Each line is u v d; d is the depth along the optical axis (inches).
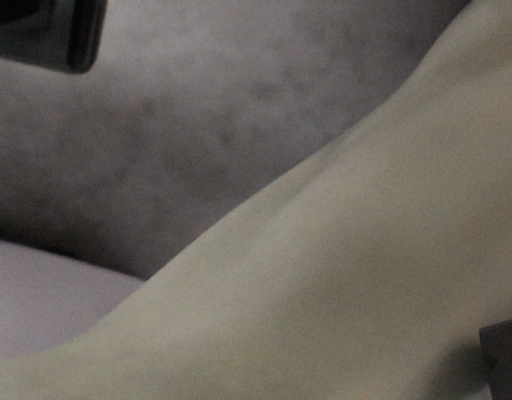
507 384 4.89
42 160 7.79
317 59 7.49
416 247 5.46
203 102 7.62
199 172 7.99
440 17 7.37
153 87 7.50
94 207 8.10
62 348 5.38
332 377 5.21
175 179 8.01
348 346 5.29
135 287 8.05
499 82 5.74
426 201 5.51
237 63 7.45
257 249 5.56
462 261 5.47
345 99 7.72
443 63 6.10
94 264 8.45
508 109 5.65
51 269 7.80
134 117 7.64
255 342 5.27
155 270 8.55
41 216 8.11
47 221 8.14
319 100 7.70
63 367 5.19
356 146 5.79
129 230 8.27
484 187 5.56
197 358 5.20
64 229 8.20
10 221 8.11
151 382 5.10
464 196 5.54
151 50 7.32
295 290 5.37
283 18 7.26
